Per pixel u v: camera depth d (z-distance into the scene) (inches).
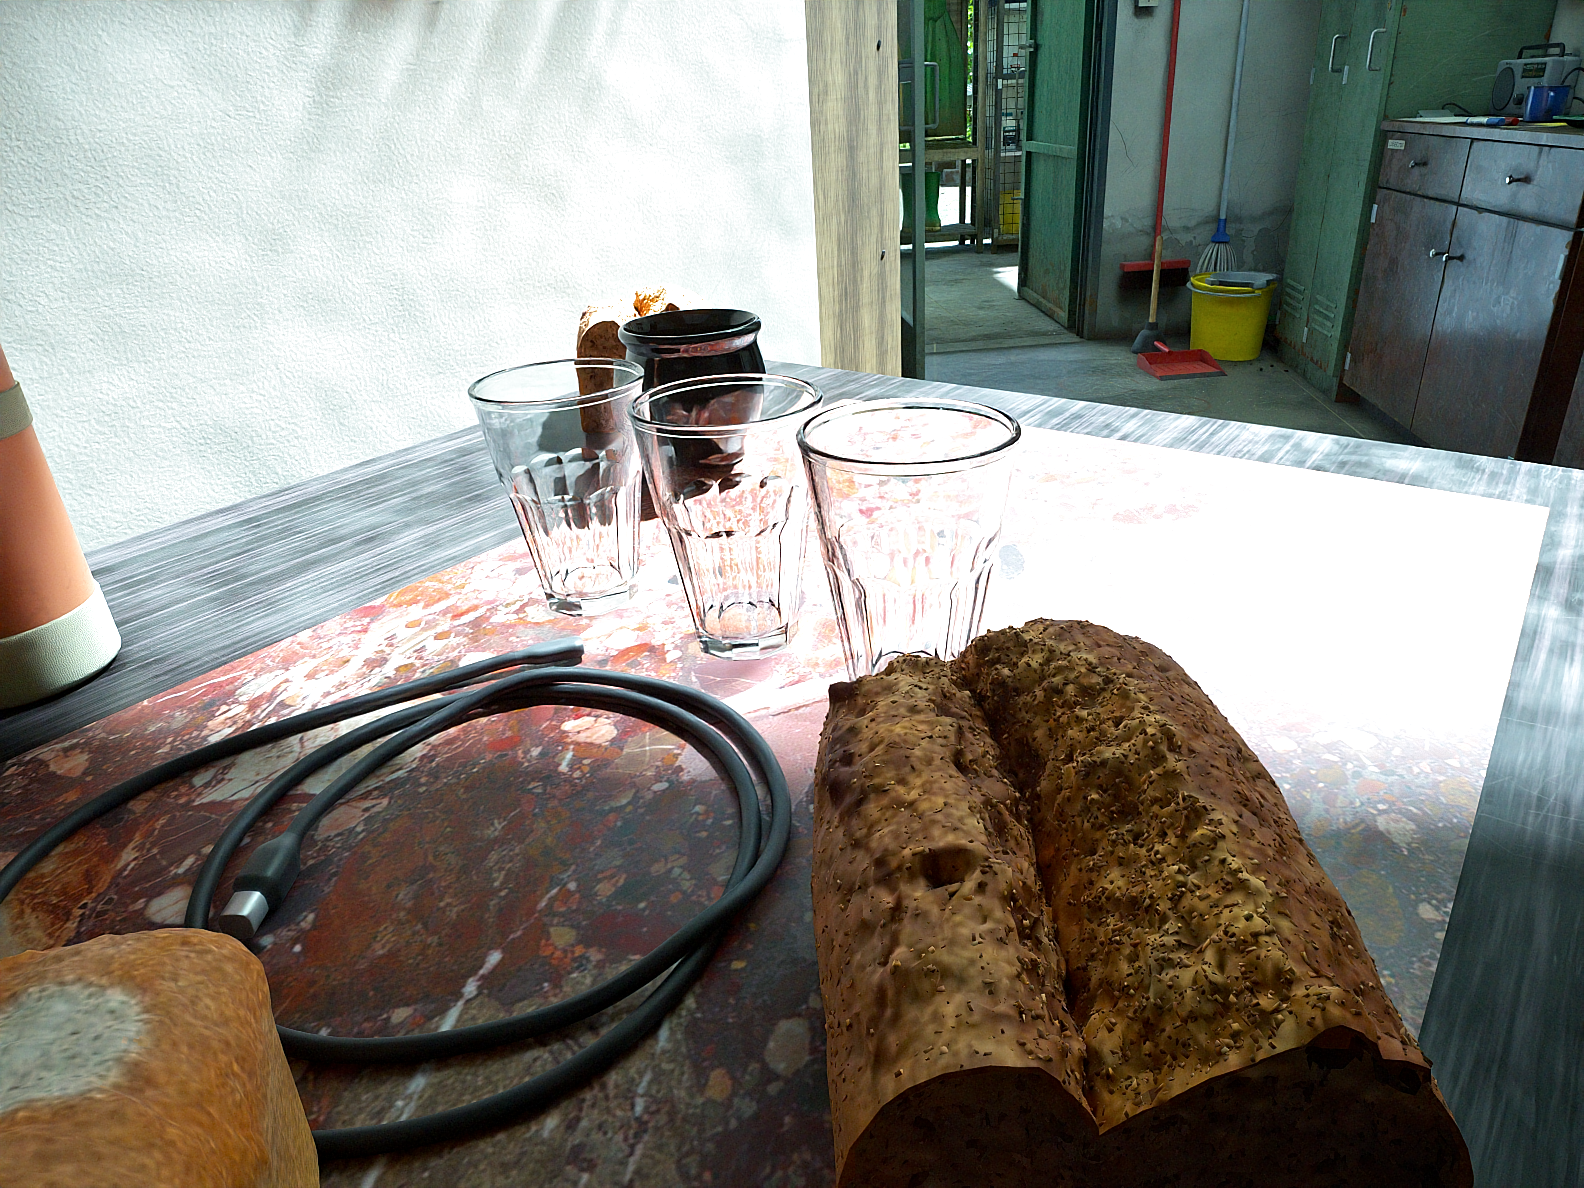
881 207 55.18
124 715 16.90
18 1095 5.51
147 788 14.84
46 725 16.94
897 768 8.38
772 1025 10.48
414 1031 10.65
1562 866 11.93
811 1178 8.94
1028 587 19.30
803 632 18.19
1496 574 18.65
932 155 239.18
